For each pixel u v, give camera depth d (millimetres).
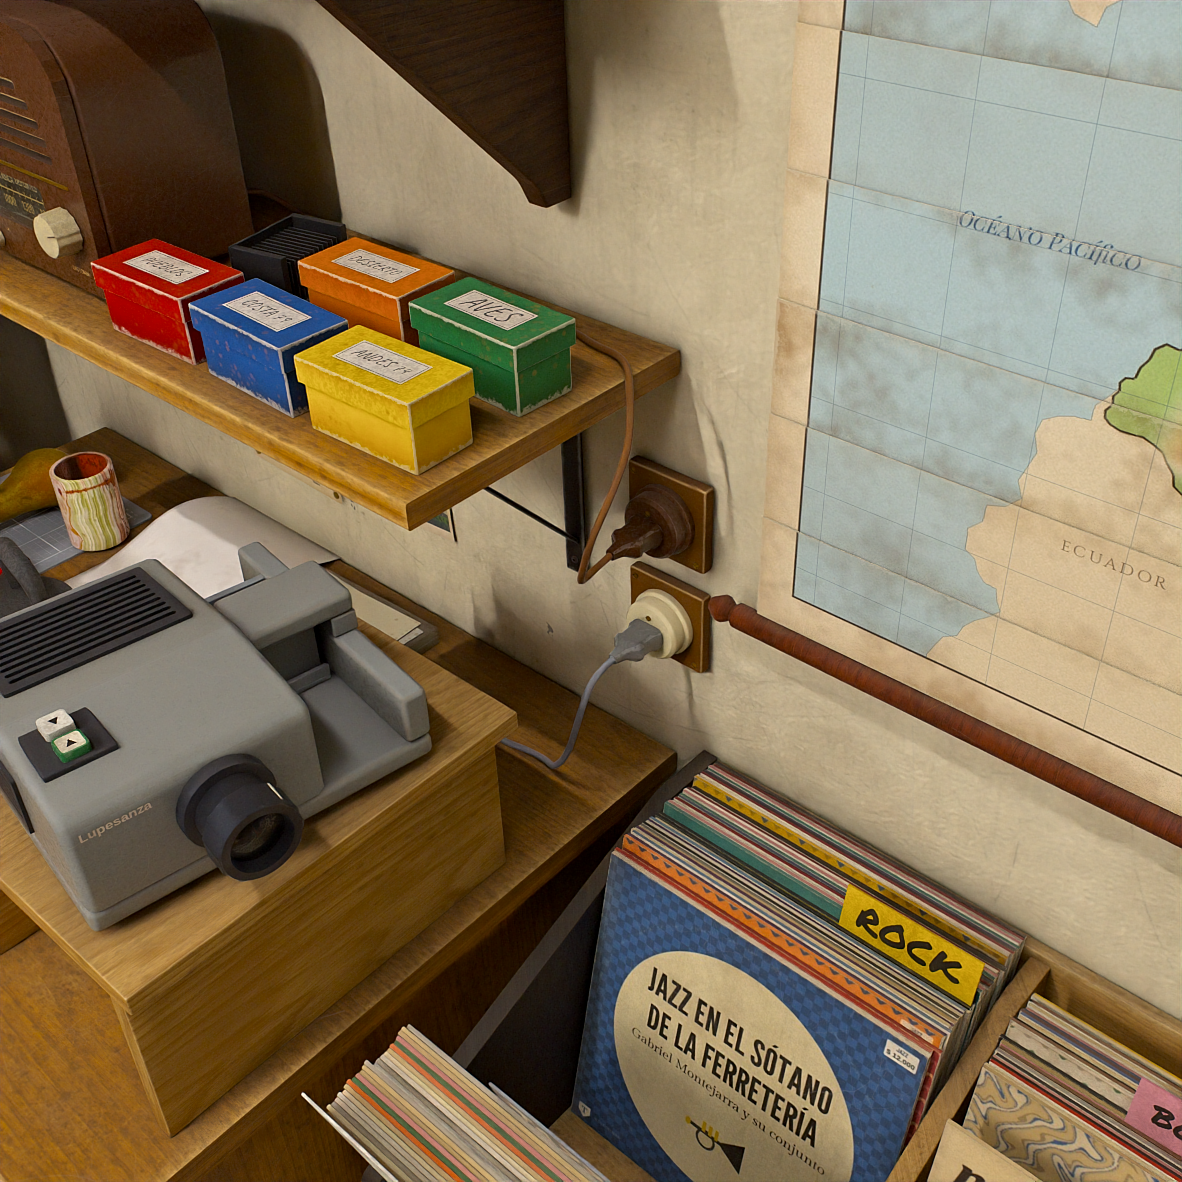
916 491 977
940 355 912
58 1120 1065
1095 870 1074
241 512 1726
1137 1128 1005
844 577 1062
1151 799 963
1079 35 762
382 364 969
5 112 1172
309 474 1002
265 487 1711
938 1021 1070
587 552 1078
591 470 1262
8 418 2188
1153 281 794
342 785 1031
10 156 1188
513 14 988
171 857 954
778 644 1134
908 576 1020
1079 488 889
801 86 893
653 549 1193
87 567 1661
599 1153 1341
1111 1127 1002
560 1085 1348
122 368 1129
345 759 1048
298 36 1256
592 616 1369
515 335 1001
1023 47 785
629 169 1060
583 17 1022
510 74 1008
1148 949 1076
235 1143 1068
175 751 934
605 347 1099
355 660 1075
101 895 929
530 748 1369
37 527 1730
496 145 1025
